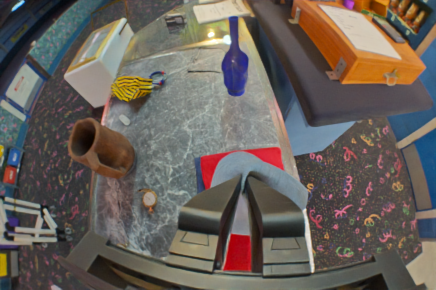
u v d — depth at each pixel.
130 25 2.874
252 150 0.404
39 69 2.363
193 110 0.511
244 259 0.303
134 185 0.431
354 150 1.313
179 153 0.457
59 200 1.413
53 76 2.689
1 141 1.412
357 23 0.363
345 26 0.351
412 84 0.374
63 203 1.395
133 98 0.533
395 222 0.939
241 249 0.315
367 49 0.304
